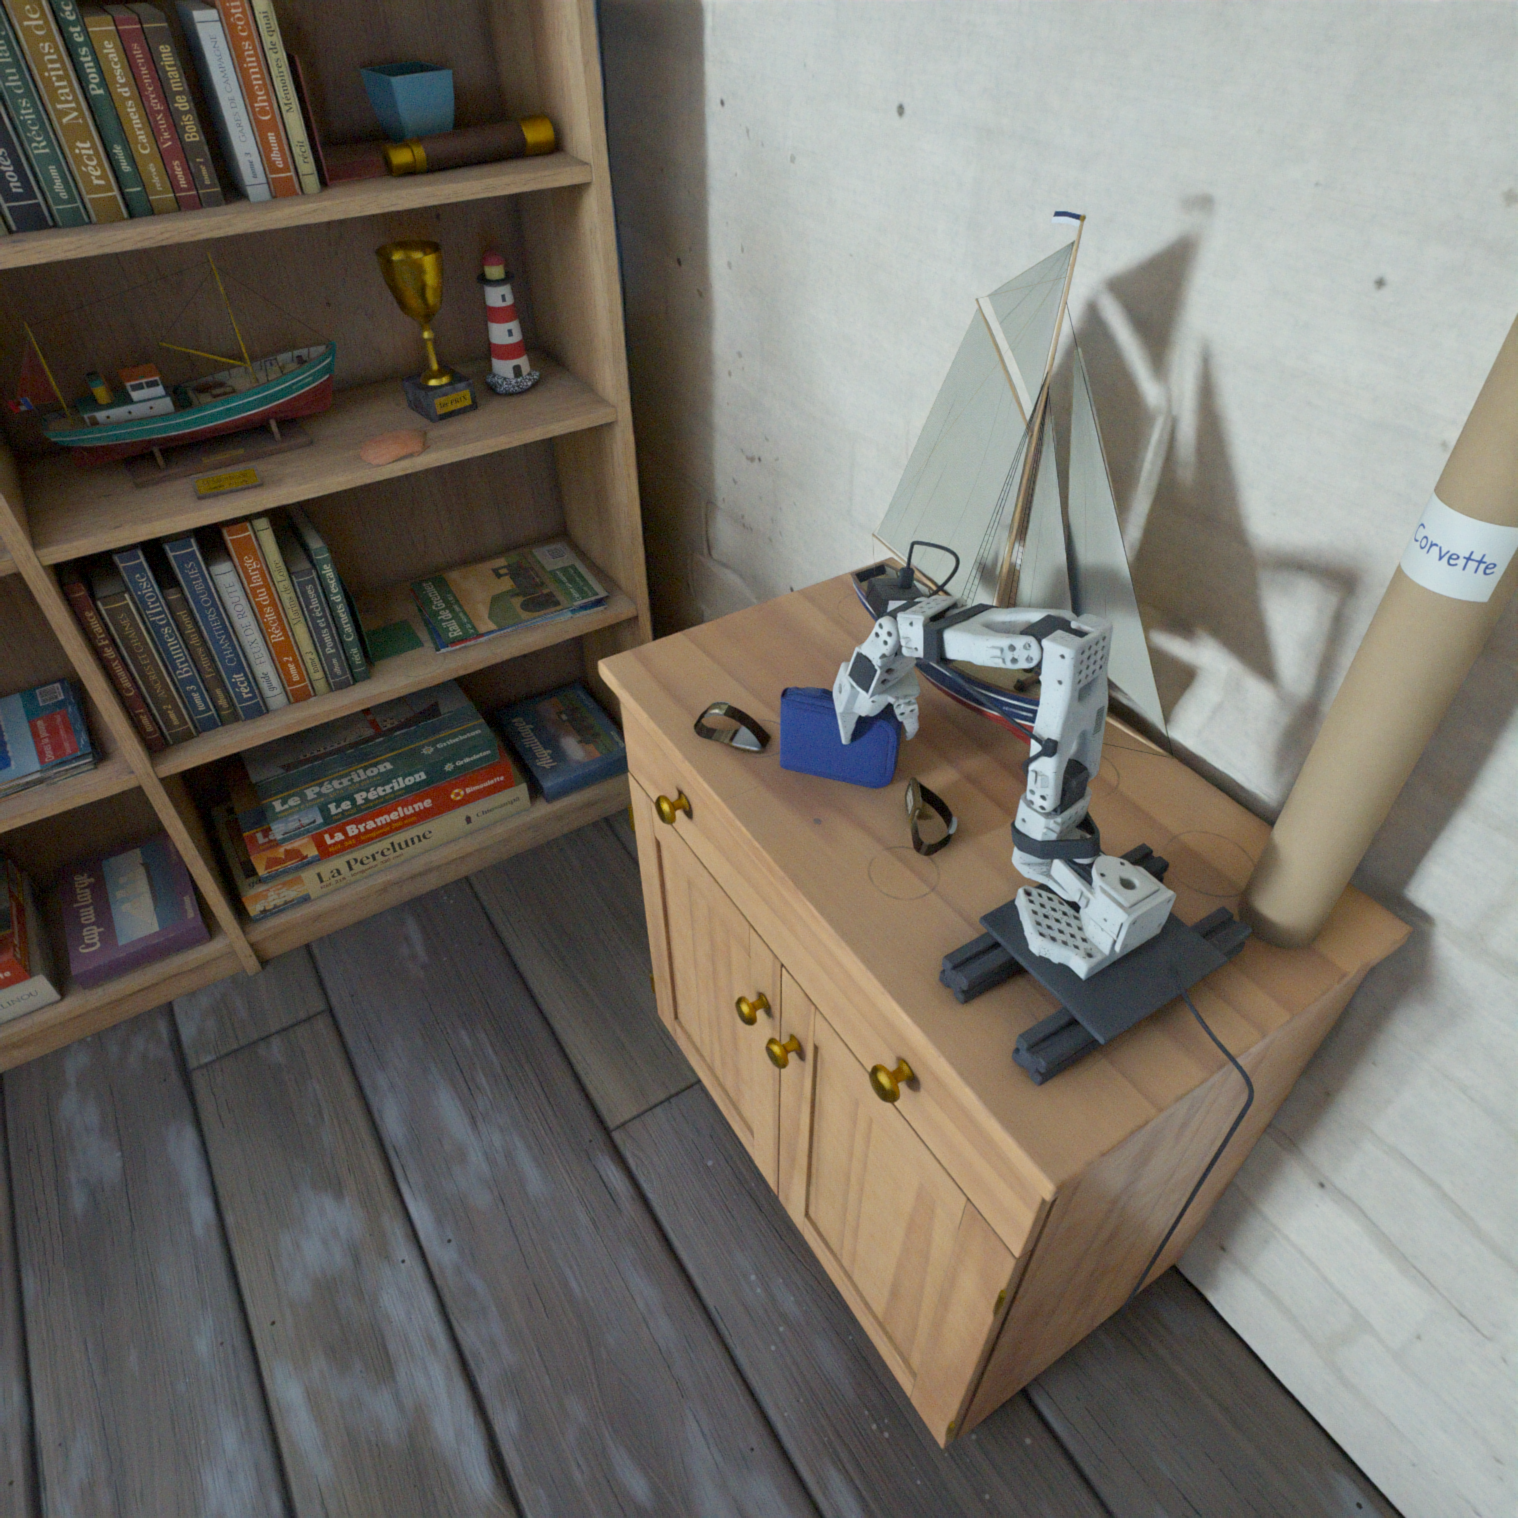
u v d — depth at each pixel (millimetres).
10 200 1059
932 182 1059
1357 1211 1071
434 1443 1235
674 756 1039
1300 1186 1125
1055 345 808
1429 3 642
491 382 1538
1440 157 668
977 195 1015
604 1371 1293
